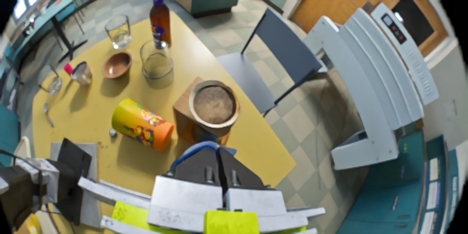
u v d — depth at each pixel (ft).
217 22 5.246
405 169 2.466
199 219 0.232
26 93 2.068
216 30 5.043
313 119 4.637
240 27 5.420
